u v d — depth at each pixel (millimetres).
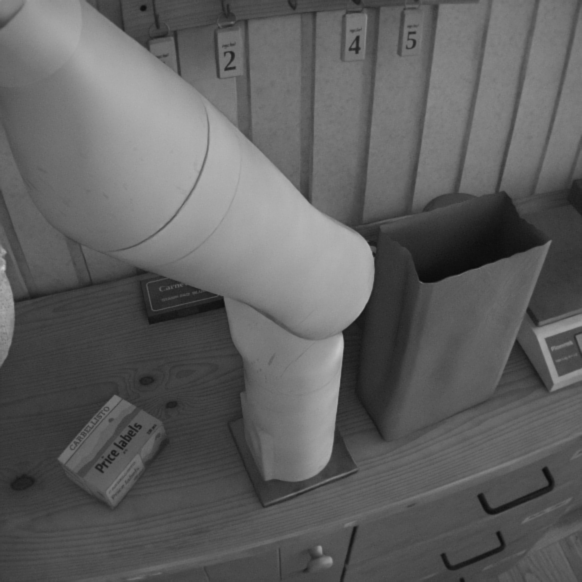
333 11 714
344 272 435
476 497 800
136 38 667
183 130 254
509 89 874
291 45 733
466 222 631
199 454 705
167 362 796
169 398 758
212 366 792
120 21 645
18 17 164
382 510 659
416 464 693
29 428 722
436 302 551
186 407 750
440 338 597
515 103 905
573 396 749
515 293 602
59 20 178
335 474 676
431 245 632
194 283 342
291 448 616
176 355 804
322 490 673
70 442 711
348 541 763
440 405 697
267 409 575
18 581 583
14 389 762
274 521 648
